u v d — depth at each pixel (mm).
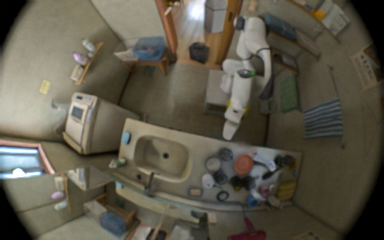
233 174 681
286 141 929
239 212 530
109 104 902
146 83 1758
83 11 439
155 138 899
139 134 794
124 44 1329
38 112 364
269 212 466
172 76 1739
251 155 695
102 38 925
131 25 970
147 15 830
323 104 420
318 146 461
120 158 768
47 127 483
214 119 1548
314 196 306
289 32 450
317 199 263
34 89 282
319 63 453
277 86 1268
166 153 884
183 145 800
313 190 346
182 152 873
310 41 419
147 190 533
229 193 651
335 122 291
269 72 337
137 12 773
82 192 233
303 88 731
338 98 267
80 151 598
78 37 585
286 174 618
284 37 506
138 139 792
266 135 1400
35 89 294
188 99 1636
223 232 341
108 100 1445
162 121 1604
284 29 455
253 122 1487
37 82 300
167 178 735
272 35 720
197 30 1947
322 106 433
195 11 2161
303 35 432
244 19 364
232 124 414
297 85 830
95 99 715
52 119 547
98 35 840
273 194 596
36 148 293
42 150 305
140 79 1789
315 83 549
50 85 464
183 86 1685
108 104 886
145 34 1151
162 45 1272
